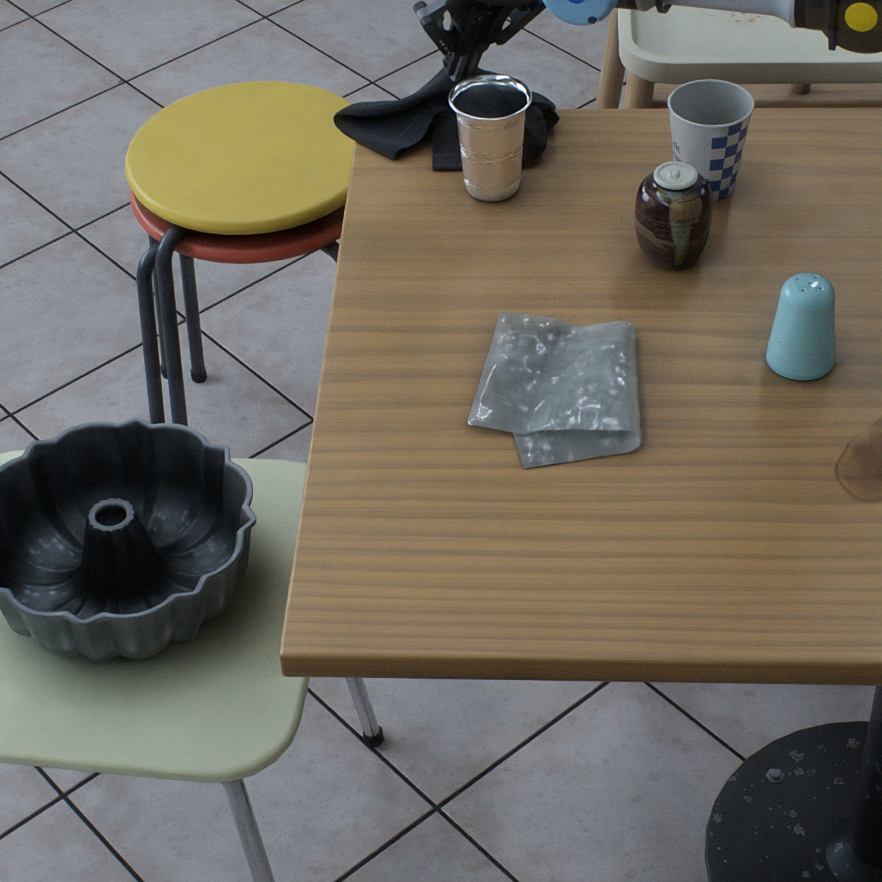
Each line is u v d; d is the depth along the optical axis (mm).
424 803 2152
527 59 3295
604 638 1348
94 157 3126
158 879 2092
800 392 1530
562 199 1735
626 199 1732
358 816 2143
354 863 2097
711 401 1526
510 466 1480
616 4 1453
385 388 1554
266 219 2152
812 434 1494
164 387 2696
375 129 1825
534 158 1771
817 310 1498
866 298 1614
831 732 2193
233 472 1776
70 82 3297
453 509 1448
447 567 1404
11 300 2856
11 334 2797
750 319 1600
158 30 3414
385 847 2113
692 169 1612
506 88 1709
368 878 2082
